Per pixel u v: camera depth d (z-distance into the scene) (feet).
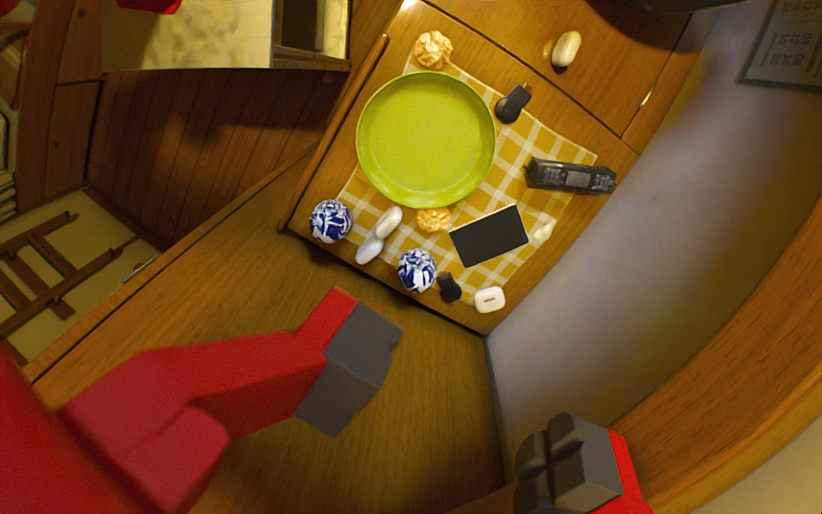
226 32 1.671
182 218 5.165
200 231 1.632
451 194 1.654
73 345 0.816
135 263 4.705
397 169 1.701
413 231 1.810
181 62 1.766
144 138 4.844
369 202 1.803
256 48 1.673
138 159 4.989
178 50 1.747
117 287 4.160
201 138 4.654
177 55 1.757
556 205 1.624
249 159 4.616
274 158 4.544
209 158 4.729
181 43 1.731
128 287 1.126
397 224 1.657
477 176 1.594
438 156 1.646
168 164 4.899
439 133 1.612
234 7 1.622
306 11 3.109
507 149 1.590
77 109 4.253
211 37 1.693
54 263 3.431
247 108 4.393
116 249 4.677
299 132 4.370
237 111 4.430
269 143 4.491
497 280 1.814
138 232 5.235
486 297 1.781
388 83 1.505
